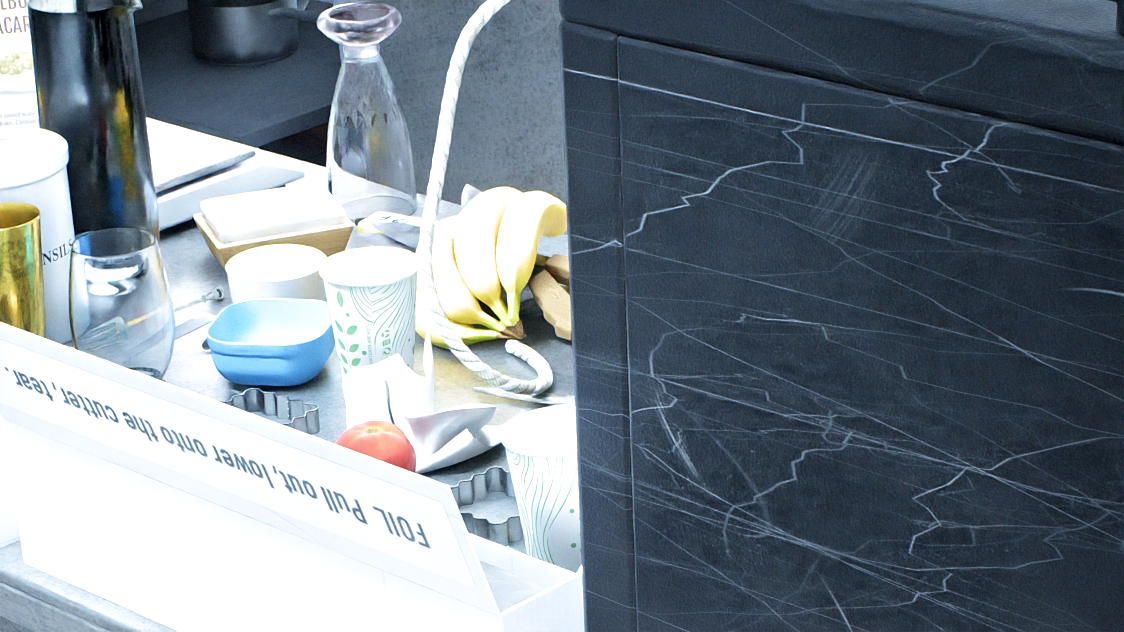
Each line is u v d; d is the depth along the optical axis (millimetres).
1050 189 1471
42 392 2090
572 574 1967
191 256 2769
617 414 1745
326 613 1980
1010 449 1548
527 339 2545
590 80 1665
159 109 5121
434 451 2322
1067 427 1517
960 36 1477
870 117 1535
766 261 1620
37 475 2166
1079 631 1559
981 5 1488
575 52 1665
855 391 1609
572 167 1699
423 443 2312
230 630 2065
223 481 1989
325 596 1974
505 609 1900
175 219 2814
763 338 1642
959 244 1523
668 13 1606
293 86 5190
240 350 2455
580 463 1784
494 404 2428
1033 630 1581
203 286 2700
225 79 5248
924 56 1496
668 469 1732
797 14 1544
